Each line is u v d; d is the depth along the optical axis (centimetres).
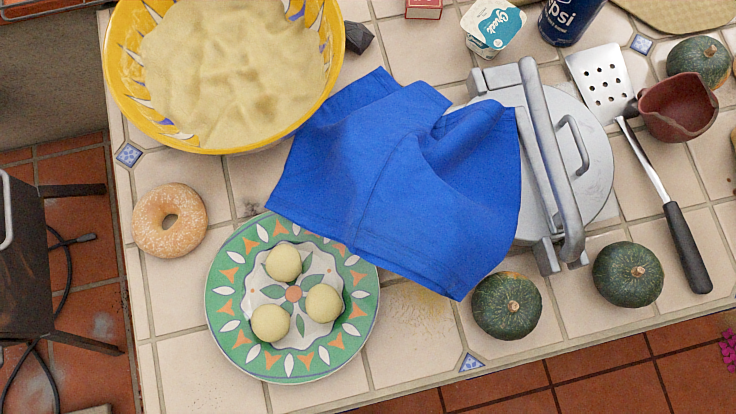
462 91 63.6
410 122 55.9
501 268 58.0
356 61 64.4
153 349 55.4
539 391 135.2
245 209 59.3
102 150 98.0
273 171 60.6
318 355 53.9
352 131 54.5
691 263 56.4
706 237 59.1
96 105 91.4
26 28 69.2
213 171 60.5
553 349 55.9
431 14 65.1
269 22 61.6
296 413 53.9
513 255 58.4
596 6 56.9
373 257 47.8
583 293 57.3
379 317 56.4
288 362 53.7
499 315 52.1
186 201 56.8
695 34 66.4
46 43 73.0
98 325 89.6
